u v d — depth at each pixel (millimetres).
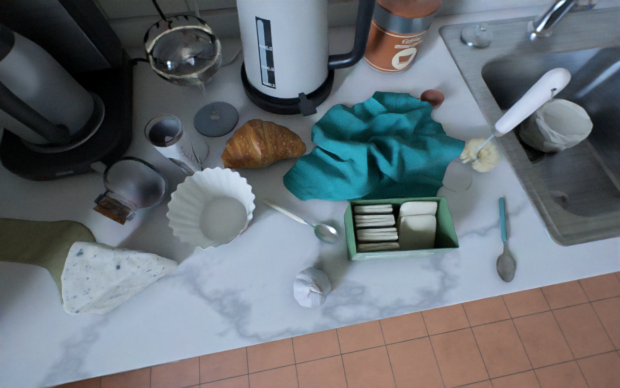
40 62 343
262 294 369
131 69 510
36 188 425
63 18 380
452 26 588
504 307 1215
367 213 374
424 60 551
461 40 573
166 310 359
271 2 333
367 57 528
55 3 362
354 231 379
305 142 468
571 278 385
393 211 412
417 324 1181
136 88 509
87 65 448
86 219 407
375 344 1148
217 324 354
